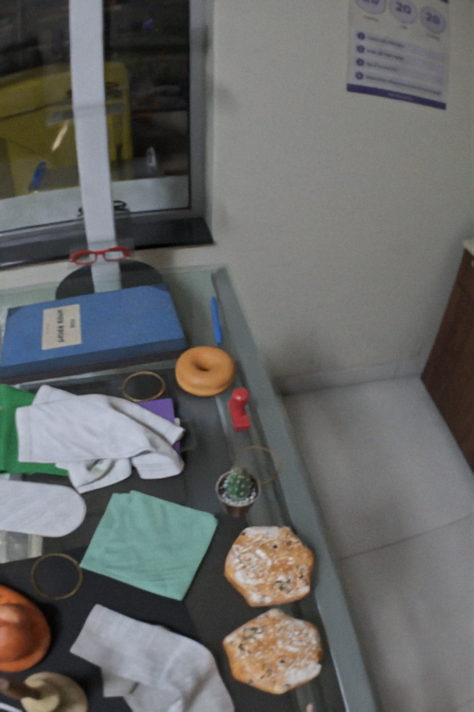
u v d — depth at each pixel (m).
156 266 1.497
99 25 0.752
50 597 0.483
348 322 1.800
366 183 1.395
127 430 0.636
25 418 0.675
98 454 0.629
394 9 0.942
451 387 1.705
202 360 0.763
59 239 1.463
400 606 1.263
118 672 0.405
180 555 0.537
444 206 1.486
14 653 0.379
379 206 1.461
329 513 1.570
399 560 1.400
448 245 1.612
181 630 0.463
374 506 1.580
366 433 1.840
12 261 1.369
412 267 1.662
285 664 0.399
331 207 1.444
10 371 0.755
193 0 1.022
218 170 1.306
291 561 0.500
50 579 0.505
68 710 0.351
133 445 0.627
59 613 0.470
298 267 1.588
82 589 0.498
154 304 0.892
